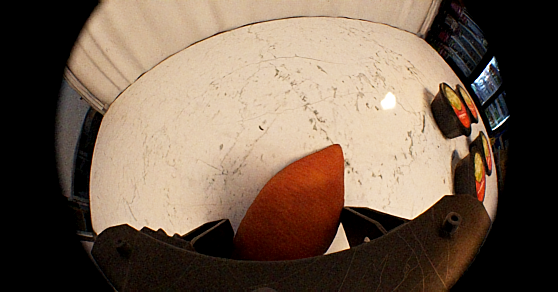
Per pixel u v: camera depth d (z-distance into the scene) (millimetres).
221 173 141
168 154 154
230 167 144
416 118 155
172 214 120
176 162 148
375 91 177
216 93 190
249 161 145
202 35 280
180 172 143
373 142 145
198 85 203
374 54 221
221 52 241
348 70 196
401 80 189
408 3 205
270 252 54
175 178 140
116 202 117
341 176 94
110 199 117
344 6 284
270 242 57
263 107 172
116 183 133
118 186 131
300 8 286
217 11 235
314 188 76
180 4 170
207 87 198
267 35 257
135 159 153
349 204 120
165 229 111
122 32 116
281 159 145
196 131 165
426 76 201
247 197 130
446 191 100
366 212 65
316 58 211
